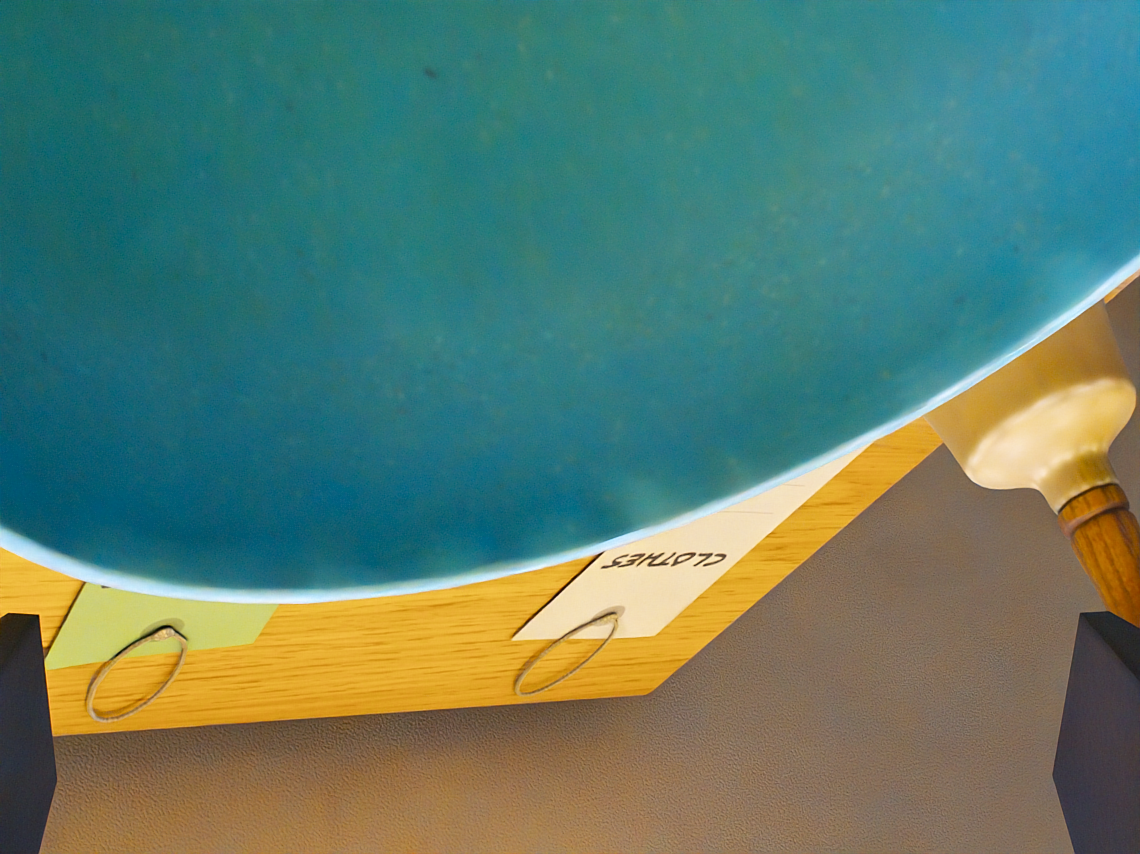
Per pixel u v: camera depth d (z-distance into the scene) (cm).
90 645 57.2
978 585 94.5
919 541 93.8
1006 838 85.8
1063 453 54.4
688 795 76.9
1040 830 87.3
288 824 66.3
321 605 60.6
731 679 81.7
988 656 92.0
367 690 66.6
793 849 78.5
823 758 82.2
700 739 78.9
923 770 85.2
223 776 65.9
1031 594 96.5
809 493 66.5
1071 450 54.4
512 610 65.7
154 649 58.7
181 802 64.5
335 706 66.7
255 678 62.9
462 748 72.1
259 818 65.8
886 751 84.6
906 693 87.4
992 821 85.9
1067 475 54.4
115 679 59.6
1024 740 90.1
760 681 82.6
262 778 66.7
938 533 95.0
